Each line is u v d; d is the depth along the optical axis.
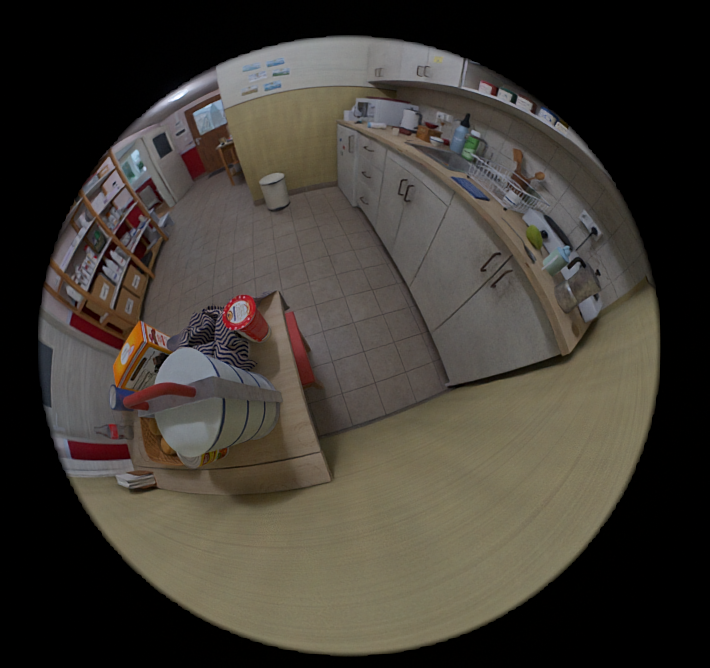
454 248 0.667
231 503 0.255
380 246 1.437
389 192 0.928
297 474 0.328
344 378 1.133
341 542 0.132
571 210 0.270
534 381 0.371
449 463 0.241
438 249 0.772
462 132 0.484
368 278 1.338
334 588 0.062
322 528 0.166
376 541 0.123
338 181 1.612
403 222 0.950
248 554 0.104
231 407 0.199
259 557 0.102
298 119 0.818
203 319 0.344
